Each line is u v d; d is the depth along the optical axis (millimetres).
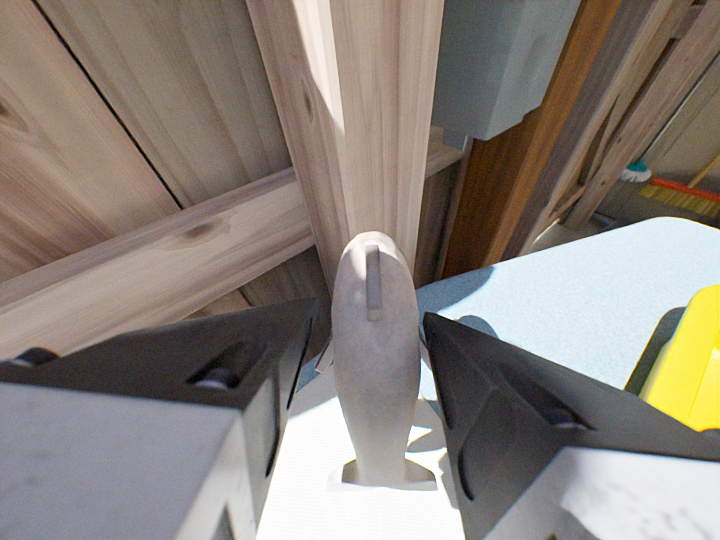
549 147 388
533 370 57
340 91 135
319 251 301
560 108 334
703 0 994
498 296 260
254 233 245
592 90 447
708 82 1119
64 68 149
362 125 155
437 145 354
